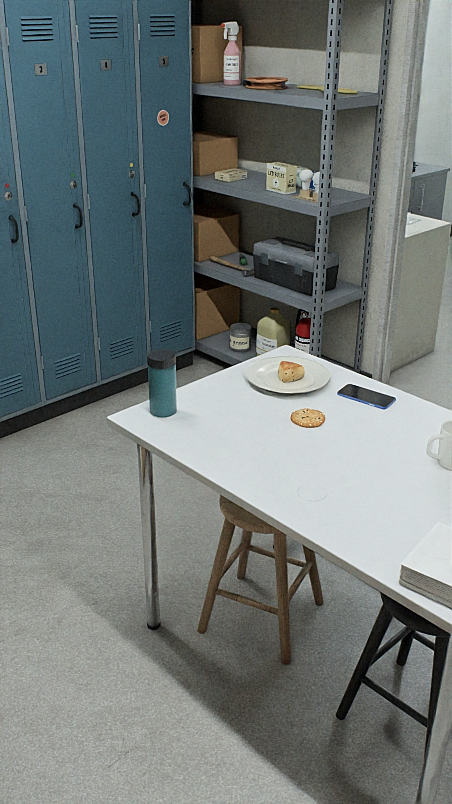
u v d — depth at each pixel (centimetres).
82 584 252.3
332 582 253.8
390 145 323.6
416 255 375.7
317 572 237.2
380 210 337.9
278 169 334.9
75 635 231.9
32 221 307.8
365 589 250.8
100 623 236.5
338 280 364.2
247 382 220.9
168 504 292.6
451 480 176.4
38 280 319.2
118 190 331.4
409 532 159.2
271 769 191.3
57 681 216.0
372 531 159.5
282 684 215.6
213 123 395.7
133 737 199.6
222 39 349.6
